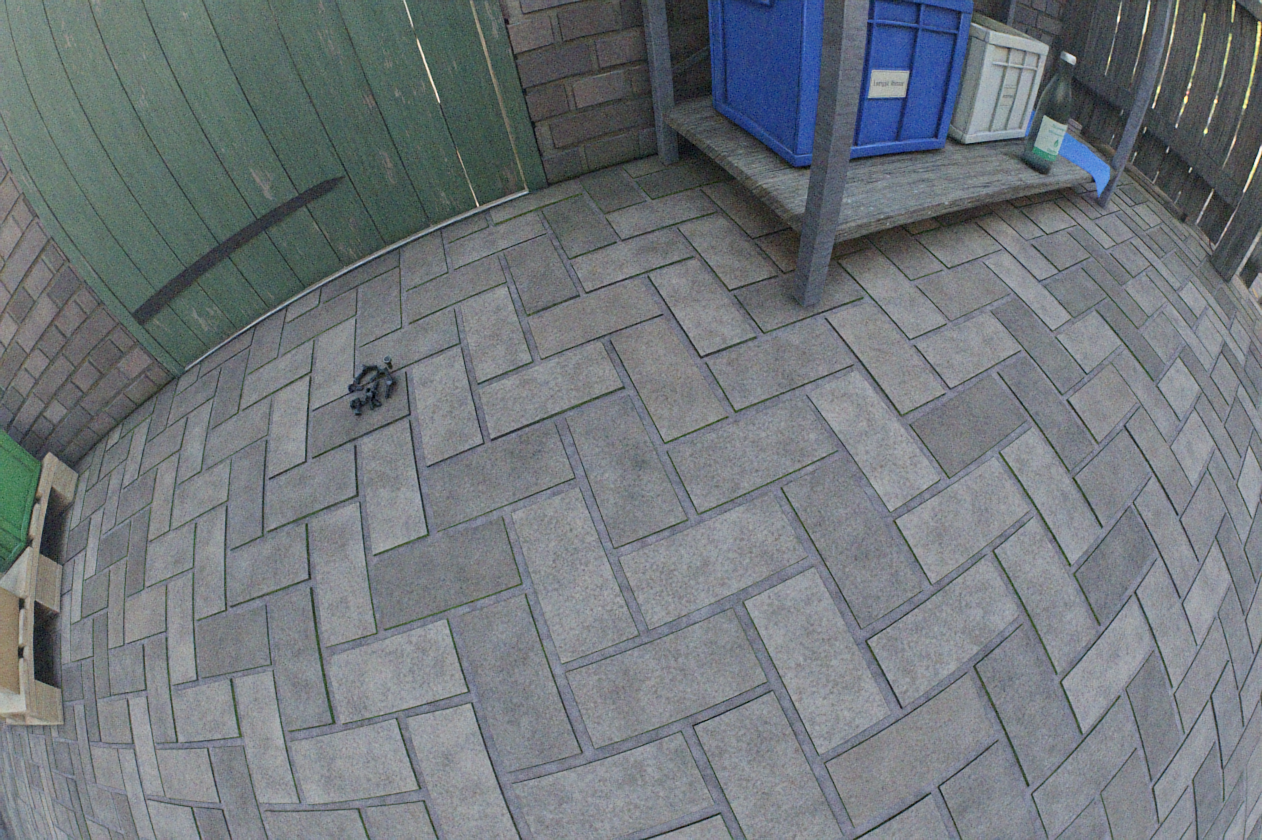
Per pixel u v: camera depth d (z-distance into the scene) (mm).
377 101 666
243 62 465
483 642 490
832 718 405
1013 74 589
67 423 683
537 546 548
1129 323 610
